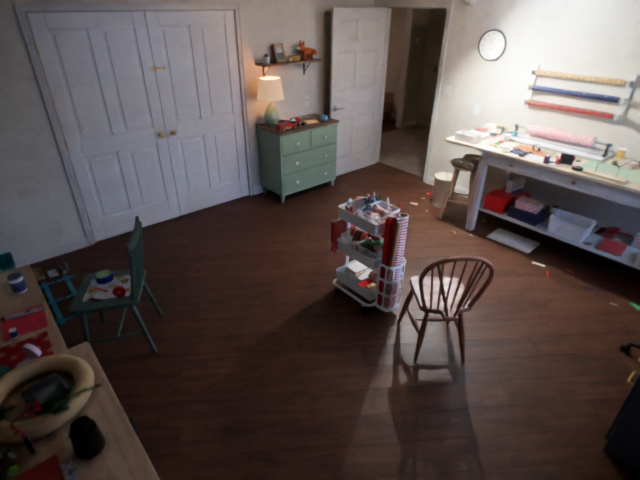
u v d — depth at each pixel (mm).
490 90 4501
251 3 4234
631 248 3620
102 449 1283
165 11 3746
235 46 4300
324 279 3620
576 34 3745
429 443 2286
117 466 1247
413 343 2952
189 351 2873
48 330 1985
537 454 2234
